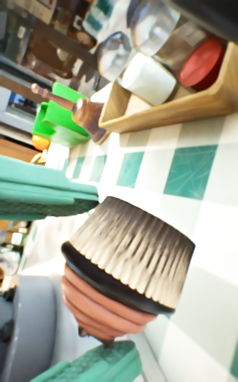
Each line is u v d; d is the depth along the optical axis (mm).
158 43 138
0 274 595
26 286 288
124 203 96
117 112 297
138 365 92
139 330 93
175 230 91
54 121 359
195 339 137
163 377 145
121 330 88
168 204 187
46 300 283
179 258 93
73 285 94
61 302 273
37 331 255
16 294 289
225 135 158
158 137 225
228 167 149
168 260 89
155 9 128
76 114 321
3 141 1952
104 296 85
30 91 952
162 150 214
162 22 130
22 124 1883
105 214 98
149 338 167
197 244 153
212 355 126
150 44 140
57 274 308
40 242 426
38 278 317
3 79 905
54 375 86
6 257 592
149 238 88
